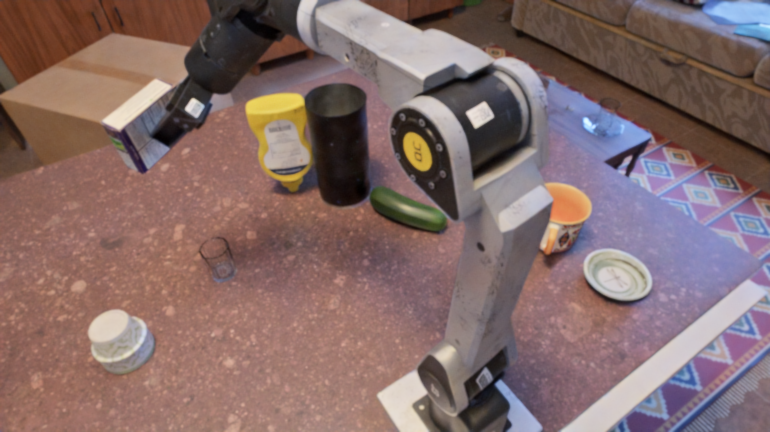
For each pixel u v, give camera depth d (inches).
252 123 29.95
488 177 12.05
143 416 23.59
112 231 32.71
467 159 11.16
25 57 78.29
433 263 30.09
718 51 77.62
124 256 31.07
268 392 24.31
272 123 29.89
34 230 32.94
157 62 66.76
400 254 30.68
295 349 26.01
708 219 70.64
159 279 29.66
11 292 29.20
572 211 30.70
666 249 30.52
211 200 34.74
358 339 26.36
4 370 25.53
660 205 33.38
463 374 17.63
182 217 33.54
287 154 31.92
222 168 37.37
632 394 23.97
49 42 78.80
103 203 34.76
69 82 63.18
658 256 30.12
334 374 24.92
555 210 31.58
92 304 28.43
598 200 33.88
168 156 38.61
